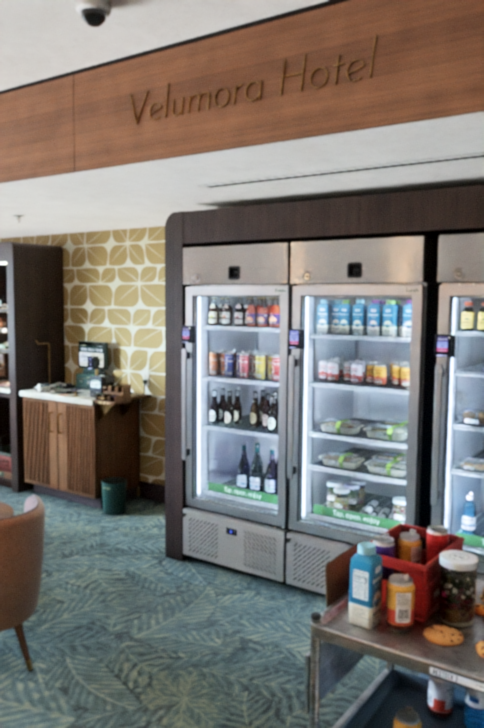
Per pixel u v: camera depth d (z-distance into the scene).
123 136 2.939
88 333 6.073
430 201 3.304
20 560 2.968
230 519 4.155
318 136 2.475
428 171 3.115
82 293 6.080
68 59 2.962
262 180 3.410
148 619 3.600
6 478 6.033
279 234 3.806
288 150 2.708
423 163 2.937
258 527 4.027
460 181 3.363
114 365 5.914
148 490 5.766
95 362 5.621
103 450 5.451
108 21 2.554
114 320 5.875
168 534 4.450
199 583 4.064
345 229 3.573
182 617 3.626
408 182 3.404
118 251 5.788
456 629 1.611
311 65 2.401
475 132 2.397
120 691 2.935
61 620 3.580
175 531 4.412
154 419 5.690
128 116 2.914
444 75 2.139
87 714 2.770
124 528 5.033
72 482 5.544
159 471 5.700
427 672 1.449
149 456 5.753
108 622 3.562
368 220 3.496
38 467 5.787
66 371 6.279
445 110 2.145
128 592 3.930
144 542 4.745
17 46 2.815
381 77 2.257
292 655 3.246
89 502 5.572
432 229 3.309
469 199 3.198
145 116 2.859
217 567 4.311
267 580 4.116
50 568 4.271
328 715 2.777
